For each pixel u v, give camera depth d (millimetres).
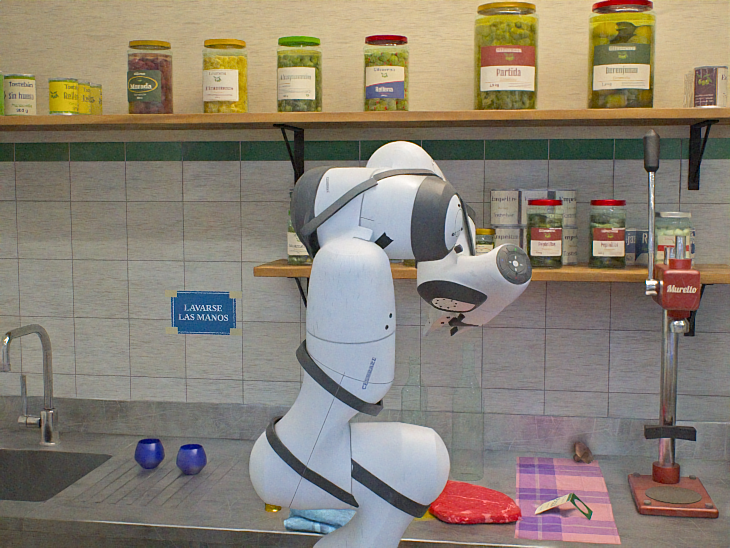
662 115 2000
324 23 2345
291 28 2359
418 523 1854
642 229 2196
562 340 2322
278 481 1202
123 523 1859
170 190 2443
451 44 2302
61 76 2463
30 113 2383
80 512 1916
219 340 2459
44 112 2479
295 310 2420
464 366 2366
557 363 2329
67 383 2535
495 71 2098
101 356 2513
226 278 2441
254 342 2445
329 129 2366
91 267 2495
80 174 2477
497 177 2311
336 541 1243
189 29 2399
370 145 2352
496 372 2355
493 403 2363
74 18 2443
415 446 1219
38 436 2489
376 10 2322
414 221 1156
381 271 1140
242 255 2429
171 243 2455
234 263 2434
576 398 2330
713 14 2203
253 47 2378
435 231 1156
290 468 1197
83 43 2445
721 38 2205
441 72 2311
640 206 2266
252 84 2386
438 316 1718
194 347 2471
